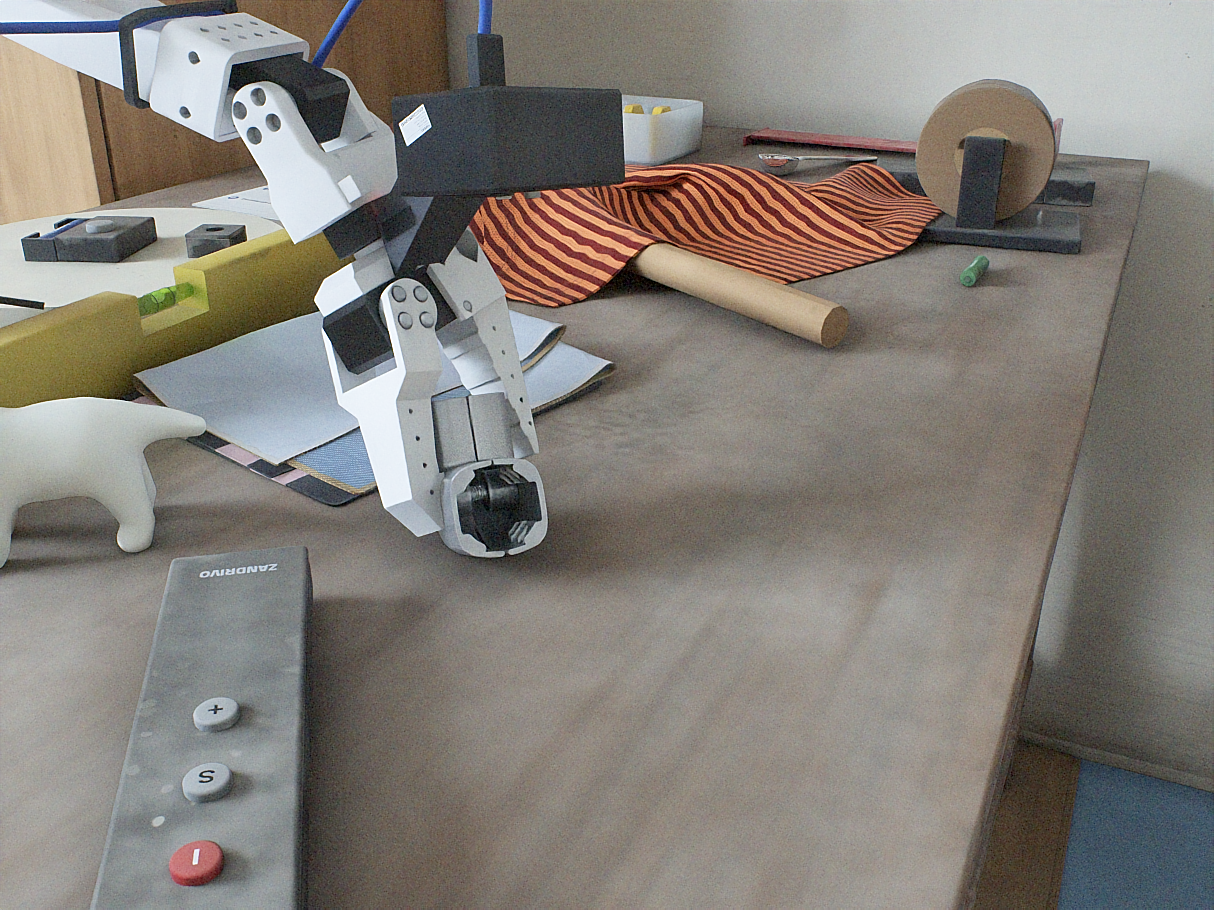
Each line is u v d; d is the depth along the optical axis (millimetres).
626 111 1152
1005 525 460
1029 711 1483
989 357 635
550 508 474
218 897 257
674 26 1346
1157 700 1401
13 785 322
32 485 421
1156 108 1162
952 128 839
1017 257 822
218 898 257
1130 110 1173
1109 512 1340
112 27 401
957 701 357
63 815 311
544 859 297
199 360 588
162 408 441
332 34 430
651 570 429
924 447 528
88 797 318
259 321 662
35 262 743
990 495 484
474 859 297
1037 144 824
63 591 416
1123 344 1263
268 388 574
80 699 358
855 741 340
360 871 293
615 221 758
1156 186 1189
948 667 373
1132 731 1431
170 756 300
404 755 334
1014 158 833
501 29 1443
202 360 588
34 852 299
